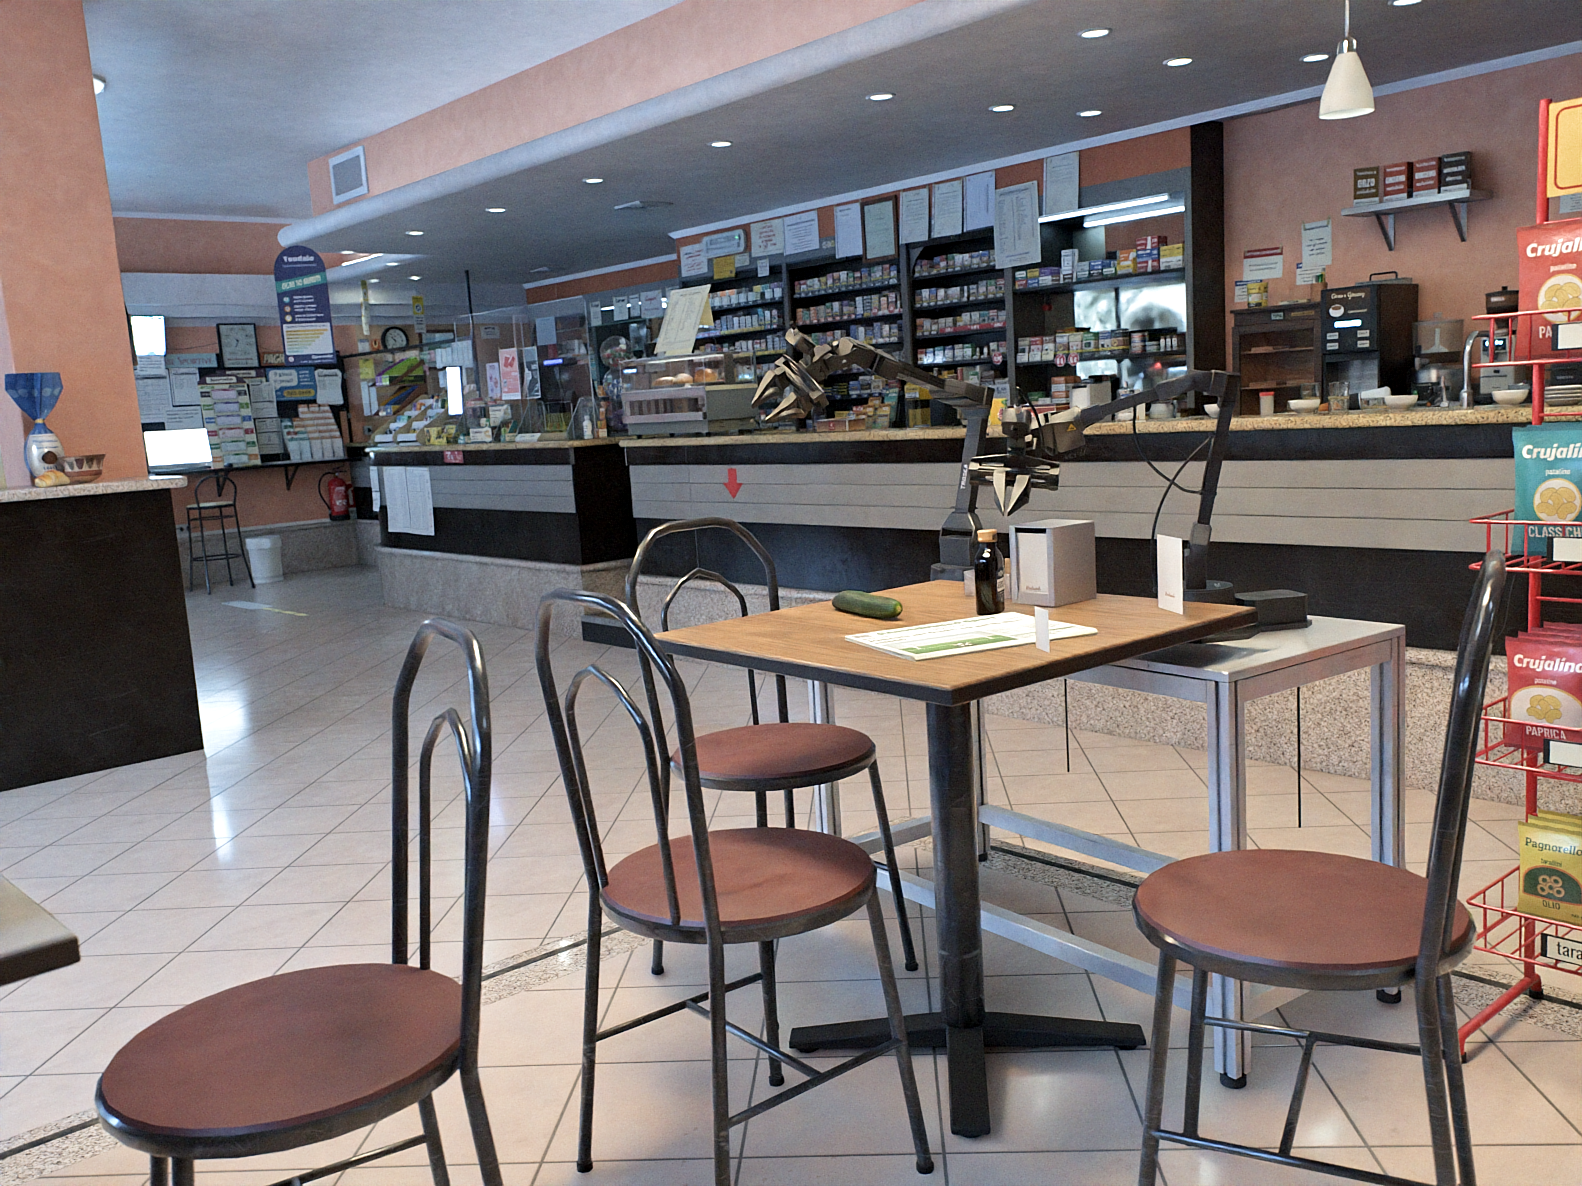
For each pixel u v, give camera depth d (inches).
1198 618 82.70
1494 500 147.85
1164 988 64.75
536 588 308.48
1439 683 154.38
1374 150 248.70
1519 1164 74.97
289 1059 56.66
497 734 213.67
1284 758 170.19
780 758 98.60
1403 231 246.85
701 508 253.99
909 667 73.63
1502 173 233.32
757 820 95.45
